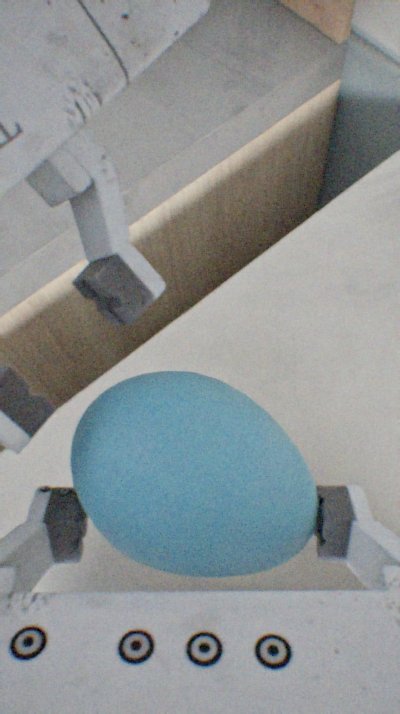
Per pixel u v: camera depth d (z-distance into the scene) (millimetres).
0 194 140
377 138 529
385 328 376
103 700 126
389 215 408
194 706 124
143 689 127
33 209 427
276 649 134
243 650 135
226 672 130
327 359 370
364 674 130
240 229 585
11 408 149
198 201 500
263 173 537
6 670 131
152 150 442
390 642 136
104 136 450
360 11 457
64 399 596
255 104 456
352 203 414
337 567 323
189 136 445
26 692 127
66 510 184
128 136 448
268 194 571
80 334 528
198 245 553
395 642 136
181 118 452
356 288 388
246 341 378
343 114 544
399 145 513
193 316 386
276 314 384
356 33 478
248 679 129
